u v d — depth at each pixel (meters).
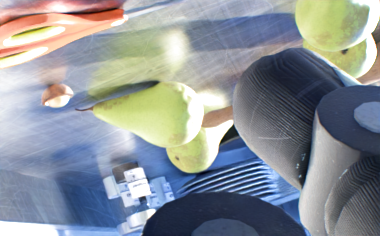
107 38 0.684
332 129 0.177
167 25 0.701
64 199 1.260
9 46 0.604
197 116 0.866
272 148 0.193
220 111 1.043
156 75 0.847
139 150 1.229
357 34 0.671
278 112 0.191
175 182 1.716
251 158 1.521
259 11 0.745
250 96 0.197
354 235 0.168
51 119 0.884
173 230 0.131
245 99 0.198
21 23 0.577
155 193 1.485
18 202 1.062
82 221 1.312
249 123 0.198
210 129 1.104
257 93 0.196
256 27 0.793
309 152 0.186
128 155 1.240
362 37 0.678
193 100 0.862
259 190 1.650
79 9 0.600
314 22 0.667
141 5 0.633
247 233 0.130
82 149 1.089
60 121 0.905
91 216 1.373
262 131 0.195
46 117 0.869
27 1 0.555
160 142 0.872
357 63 0.813
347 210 0.170
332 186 0.180
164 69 0.835
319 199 0.184
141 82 0.855
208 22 0.729
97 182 1.392
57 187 1.247
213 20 0.728
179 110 0.853
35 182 1.156
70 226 1.257
